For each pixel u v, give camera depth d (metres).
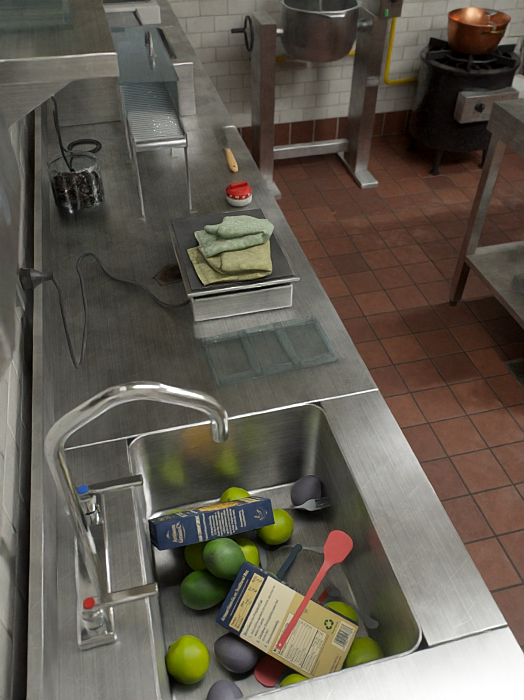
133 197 1.720
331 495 1.186
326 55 3.094
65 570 0.919
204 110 2.163
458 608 0.883
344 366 1.238
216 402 0.751
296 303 1.384
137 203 1.697
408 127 4.136
